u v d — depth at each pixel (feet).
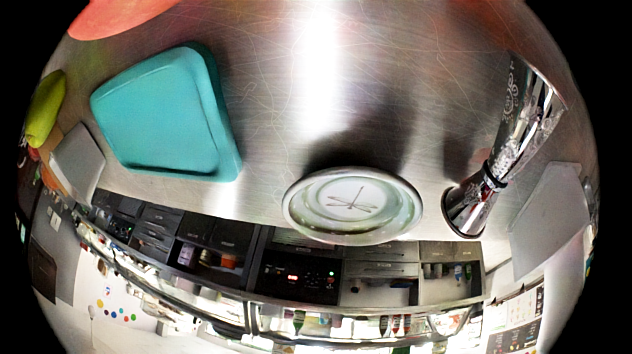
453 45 0.187
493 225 0.546
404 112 0.318
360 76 0.282
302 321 4.352
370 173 0.347
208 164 0.469
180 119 0.361
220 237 5.564
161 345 10.791
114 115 0.344
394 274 4.871
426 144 0.361
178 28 0.211
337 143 0.403
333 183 0.456
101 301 7.529
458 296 4.712
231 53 0.267
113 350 3.943
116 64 0.237
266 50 0.263
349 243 0.586
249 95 0.337
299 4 0.193
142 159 0.489
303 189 0.462
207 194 0.632
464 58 0.197
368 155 0.414
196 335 21.936
